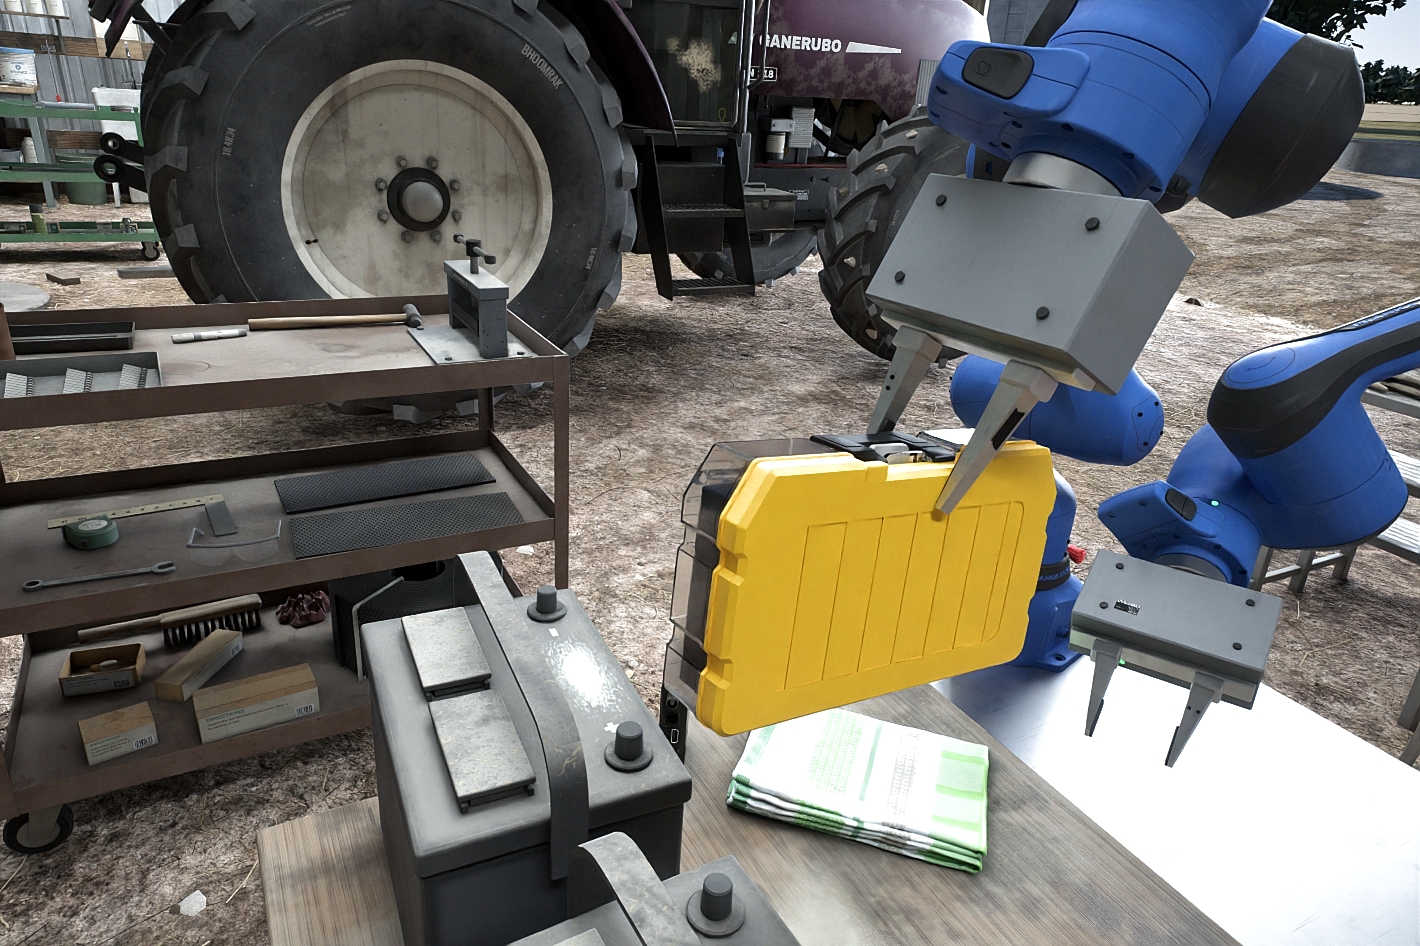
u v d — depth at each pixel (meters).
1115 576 0.816
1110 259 0.437
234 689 1.908
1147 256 0.446
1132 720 1.160
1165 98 0.459
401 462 2.283
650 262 7.260
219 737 1.859
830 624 0.470
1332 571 3.122
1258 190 0.550
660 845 0.630
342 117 3.240
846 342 5.428
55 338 1.854
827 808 0.849
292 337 1.984
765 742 0.927
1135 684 1.230
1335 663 2.613
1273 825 1.011
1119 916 0.794
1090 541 3.214
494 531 1.897
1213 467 0.863
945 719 1.019
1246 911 0.903
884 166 4.272
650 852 0.629
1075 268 0.449
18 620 1.557
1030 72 0.472
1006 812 0.896
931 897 0.798
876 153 4.307
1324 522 0.797
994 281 0.481
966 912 0.786
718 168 4.271
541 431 3.846
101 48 7.905
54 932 1.614
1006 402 0.476
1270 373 0.768
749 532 0.422
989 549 0.527
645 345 5.116
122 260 6.151
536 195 3.616
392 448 2.297
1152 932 0.782
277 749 2.039
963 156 4.380
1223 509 0.827
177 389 1.538
